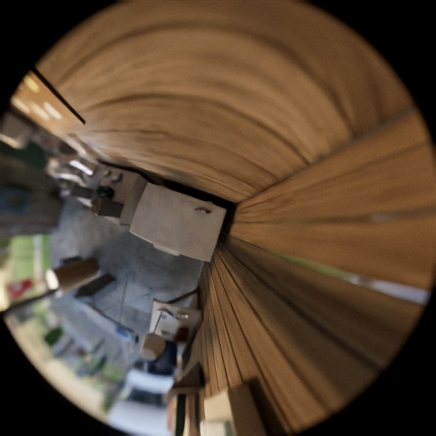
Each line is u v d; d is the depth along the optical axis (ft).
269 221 1.054
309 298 0.275
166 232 2.048
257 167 0.966
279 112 0.308
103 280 2.583
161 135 0.799
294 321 0.258
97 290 1.829
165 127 0.674
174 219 2.124
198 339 1.149
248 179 1.290
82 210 3.150
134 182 1.948
